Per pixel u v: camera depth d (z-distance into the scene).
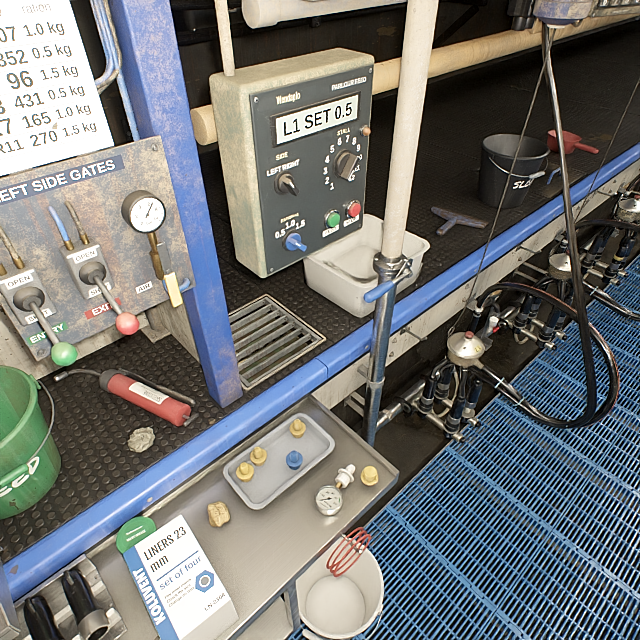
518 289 1.573
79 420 1.172
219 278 0.953
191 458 1.039
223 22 0.652
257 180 0.764
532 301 2.103
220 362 1.092
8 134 0.571
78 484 1.040
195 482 1.106
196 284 0.918
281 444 1.181
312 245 0.943
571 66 3.877
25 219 0.634
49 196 0.640
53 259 0.689
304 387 1.214
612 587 1.649
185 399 1.188
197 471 1.091
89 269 0.689
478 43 1.178
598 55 4.174
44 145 0.604
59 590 0.911
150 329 1.417
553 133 2.518
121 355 1.345
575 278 1.228
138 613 0.899
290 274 1.645
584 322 1.267
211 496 1.079
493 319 2.059
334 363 1.265
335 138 0.833
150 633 0.874
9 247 0.619
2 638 0.691
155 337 1.388
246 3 0.697
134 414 1.185
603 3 0.973
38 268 0.680
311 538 1.005
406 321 1.447
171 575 0.835
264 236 0.837
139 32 0.623
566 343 2.589
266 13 0.692
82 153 0.642
